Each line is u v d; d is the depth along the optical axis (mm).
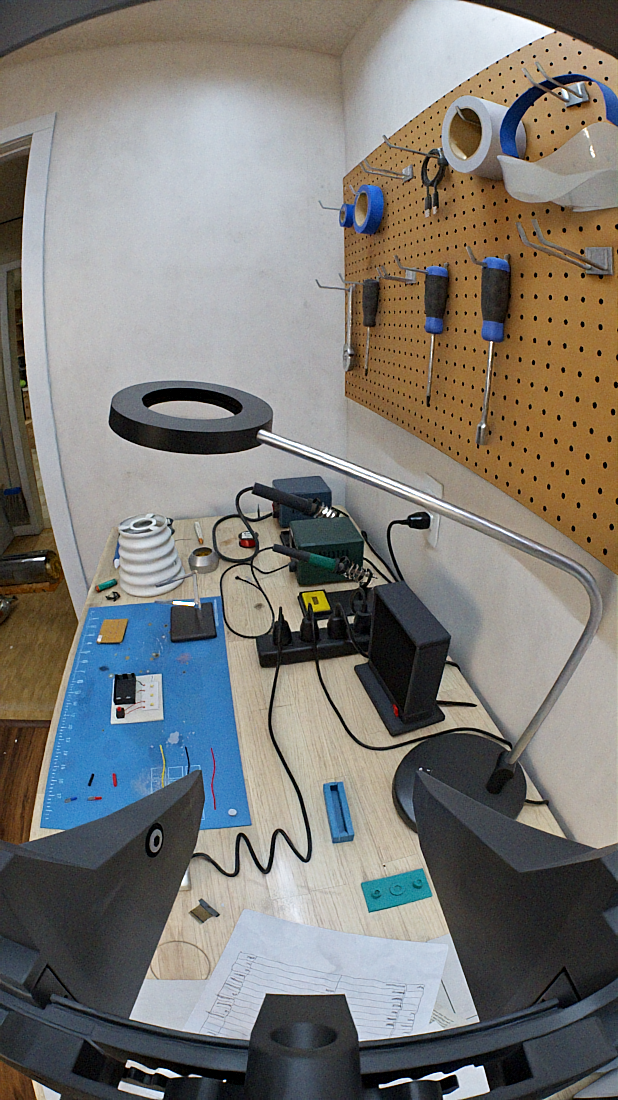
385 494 1002
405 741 568
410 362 736
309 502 1048
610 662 377
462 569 695
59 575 2070
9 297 2369
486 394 486
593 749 390
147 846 71
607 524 355
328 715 618
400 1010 229
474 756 507
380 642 635
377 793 494
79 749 535
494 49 257
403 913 341
